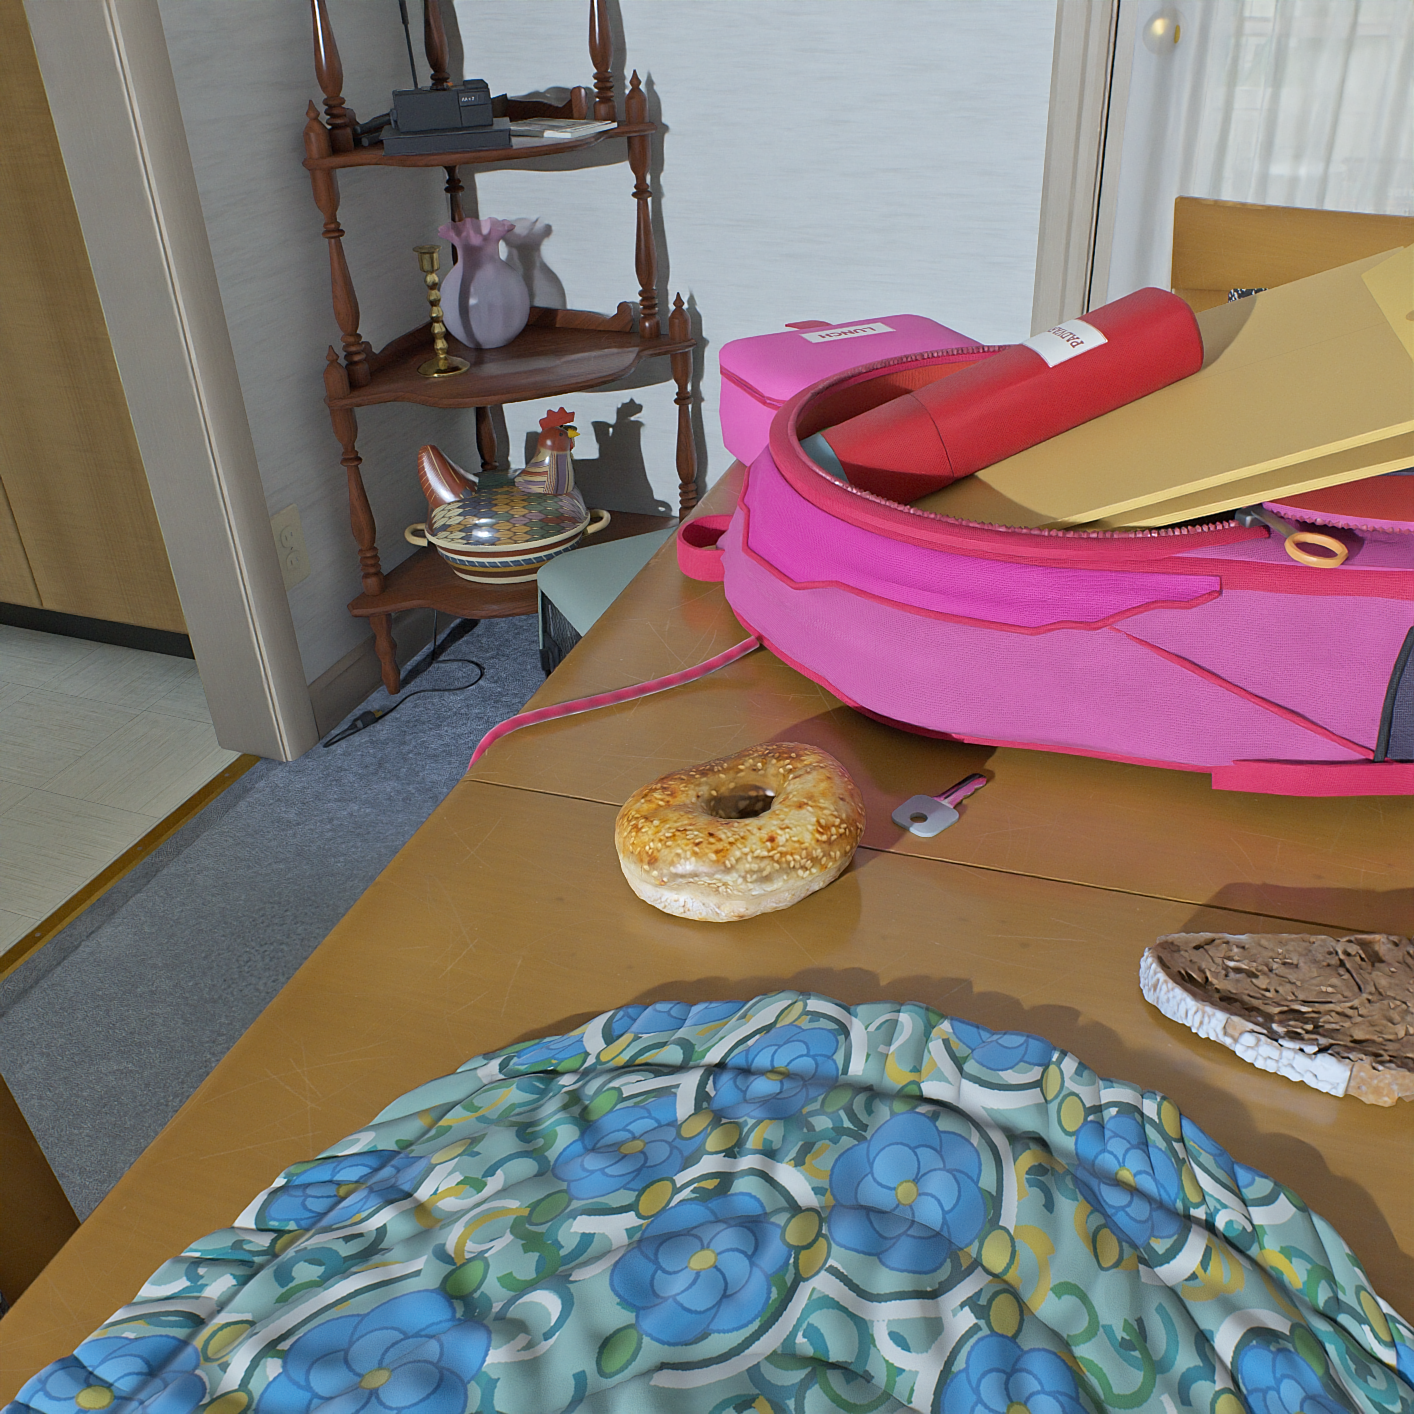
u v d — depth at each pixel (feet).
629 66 6.237
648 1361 1.116
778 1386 1.092
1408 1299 1.148
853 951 1.562
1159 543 1.779
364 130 5.888
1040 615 1.797
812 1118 1.333
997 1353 1.102
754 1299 1.156
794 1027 1.432
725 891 1.578
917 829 1.748
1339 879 1.638
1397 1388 1.058
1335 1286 1.145
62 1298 1.200
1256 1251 1.181
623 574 5.965
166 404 5.558
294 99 5.721
